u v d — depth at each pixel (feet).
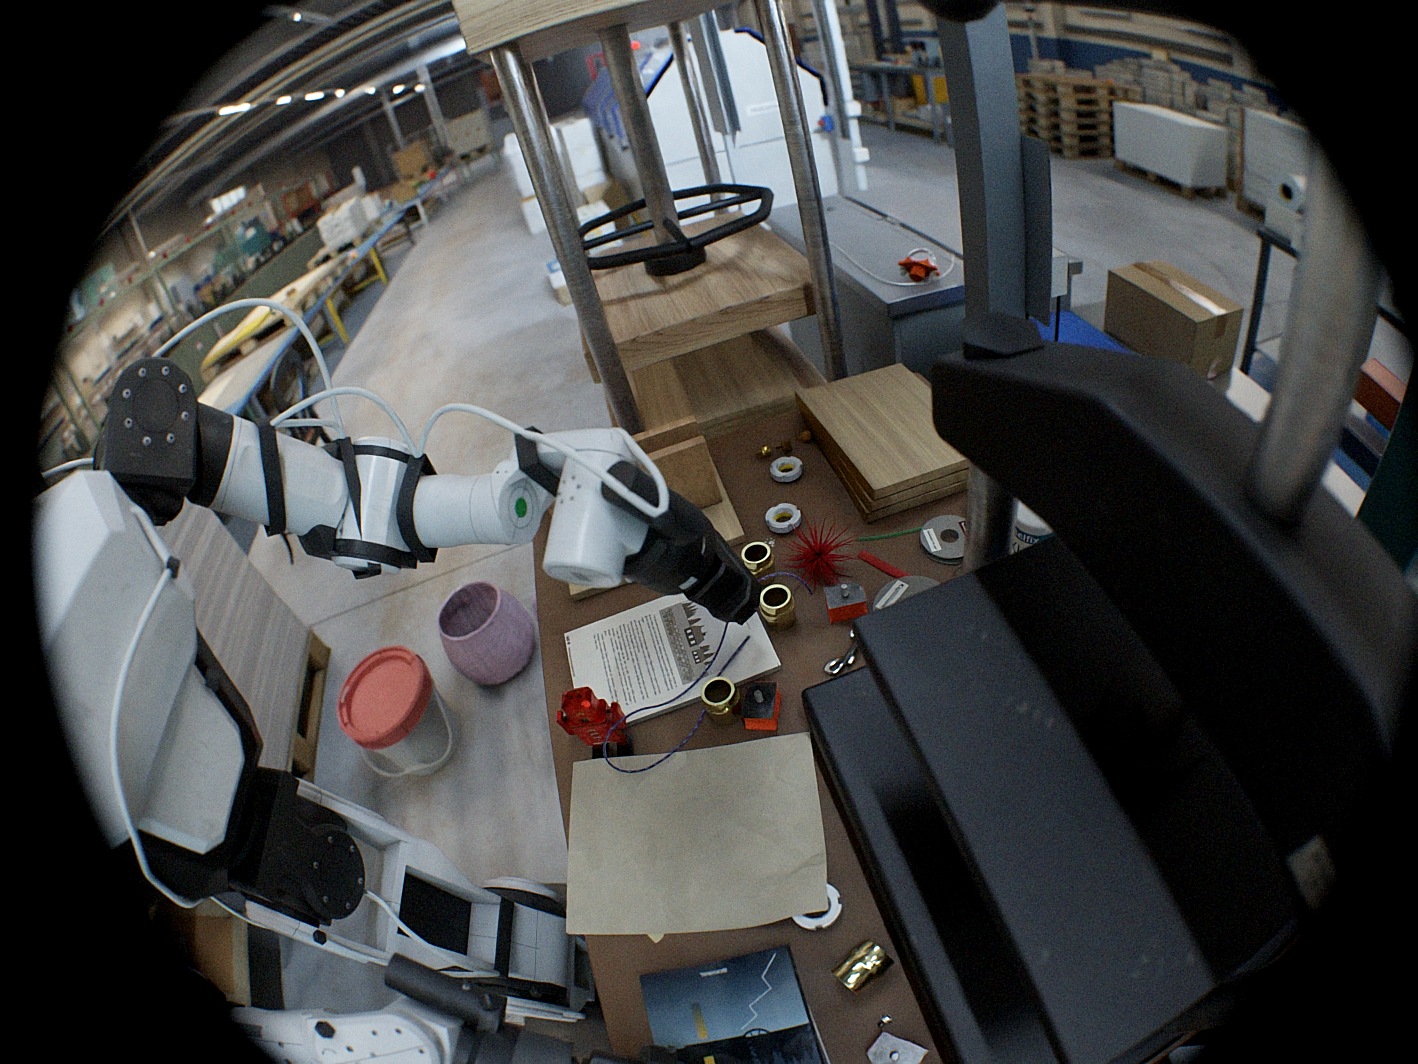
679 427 3.032
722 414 4.431
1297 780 0.538
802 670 2.440
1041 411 1.039
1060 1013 0.766
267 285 21.212
